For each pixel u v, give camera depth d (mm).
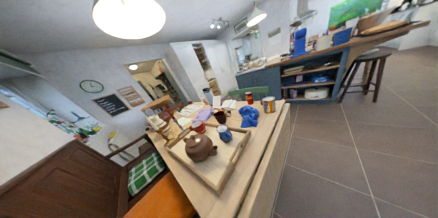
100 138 1307
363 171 690
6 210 328
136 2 546
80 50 1611
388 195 568
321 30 3506
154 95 4979
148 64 3693
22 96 1219
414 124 836
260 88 822
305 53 1215
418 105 966
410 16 1993
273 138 452
